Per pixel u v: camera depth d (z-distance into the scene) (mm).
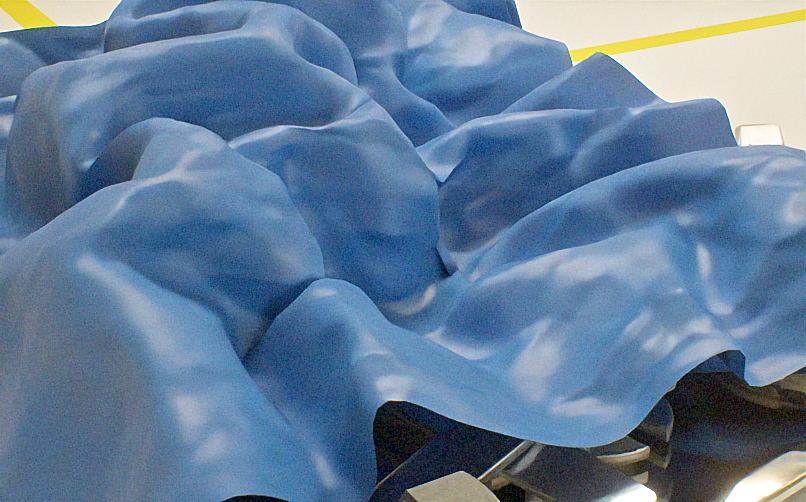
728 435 331
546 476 296
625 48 693
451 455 299
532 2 800
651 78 641
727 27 729
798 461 290
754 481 283
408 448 324
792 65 655
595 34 723
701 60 668
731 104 598
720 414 340
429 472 295
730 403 345
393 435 330
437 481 265
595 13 769
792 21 737
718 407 343
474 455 298
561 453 301
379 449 324
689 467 318
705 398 347
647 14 763
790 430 332
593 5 788
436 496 260
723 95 611
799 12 757
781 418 338
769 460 291
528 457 302
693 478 314
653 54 682
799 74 640
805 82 627
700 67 656
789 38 704
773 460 291
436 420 318
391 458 320
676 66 659
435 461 298
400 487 292
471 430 306
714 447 326
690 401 346
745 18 748
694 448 326
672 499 306
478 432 305
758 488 281
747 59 668
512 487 311
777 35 710
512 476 299
